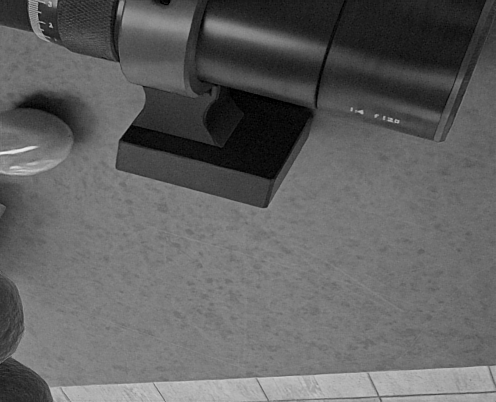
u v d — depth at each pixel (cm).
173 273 35.8
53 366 41.5
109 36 24.2
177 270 35.6
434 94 22.3
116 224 35.1
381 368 35.6
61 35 24.8
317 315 34.9
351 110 23.7
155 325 37.9
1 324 13.2
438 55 21.8
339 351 35.7
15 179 35.2
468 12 21.5
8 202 36.0
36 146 31.3
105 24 23.9
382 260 32.4
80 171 34.0
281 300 35.0
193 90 24.9
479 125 27.9
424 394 159.2
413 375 157.0
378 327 34.4
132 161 28.5
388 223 31.3
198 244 34.5
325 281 33.8
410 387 159.0
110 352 39.7
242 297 35.5
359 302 33.9
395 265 32.3
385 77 22.4
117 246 35.8
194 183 28.4
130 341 38.9
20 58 31.6
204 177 28.1
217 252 34.5
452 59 21.7
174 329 37.7
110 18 23.7
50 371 41.7
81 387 185.7
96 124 32.4
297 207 32.1
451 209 30.2
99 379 41.1
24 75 32.0
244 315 36.1
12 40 31.2
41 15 24.4
